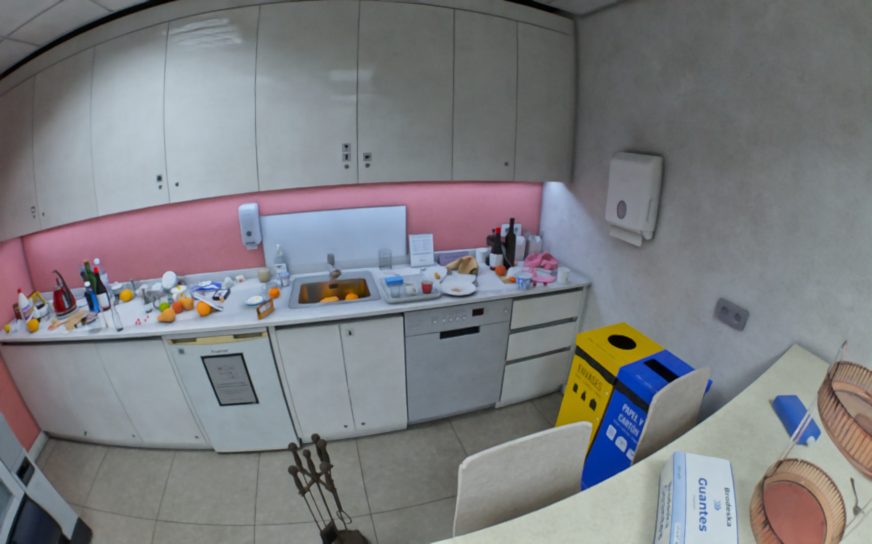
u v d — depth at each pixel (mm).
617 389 1222
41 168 950
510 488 743
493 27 1538
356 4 1309
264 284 1841
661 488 404
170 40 1065
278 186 1519
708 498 318
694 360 1243
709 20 851
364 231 2042
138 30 964
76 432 1213
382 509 1415
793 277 767
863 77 298
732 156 968
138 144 1191
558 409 2110
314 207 1915
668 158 1295
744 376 975
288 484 1492
